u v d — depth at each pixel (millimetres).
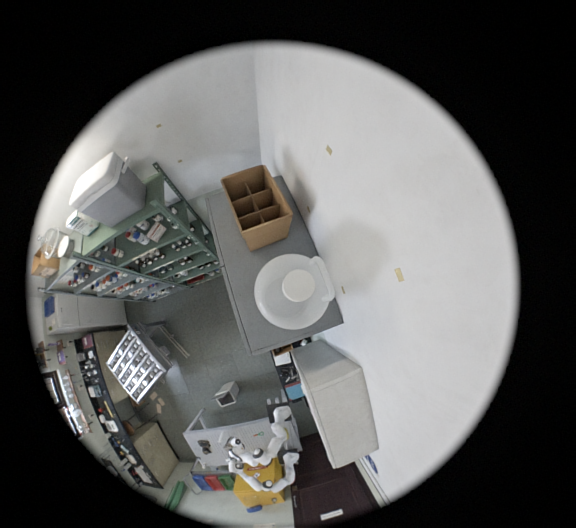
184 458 2073
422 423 251
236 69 391
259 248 714
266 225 532
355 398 572
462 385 154
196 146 786
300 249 714
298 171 582
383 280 349
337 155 327
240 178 594
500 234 80
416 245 226
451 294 177
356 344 601
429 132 110
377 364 466
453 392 172
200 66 323
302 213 728
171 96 418
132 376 1657
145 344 1734
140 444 1514
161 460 1649
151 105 412
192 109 539
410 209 211
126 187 606
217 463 1495
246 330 659
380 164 226
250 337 654
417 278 245
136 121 448
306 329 659
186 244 1481
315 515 740
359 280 458
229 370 2414
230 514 908
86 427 1039
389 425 421
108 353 1846
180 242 1369
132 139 530
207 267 2143
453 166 107
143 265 1401
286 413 1536
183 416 2255
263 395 2349
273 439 1153
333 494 966
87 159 447
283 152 635
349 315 598
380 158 219
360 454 516
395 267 297
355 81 148
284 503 1046
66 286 1305
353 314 562
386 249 308
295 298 310
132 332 1709
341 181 364
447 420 174
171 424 2213
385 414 447
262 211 602
